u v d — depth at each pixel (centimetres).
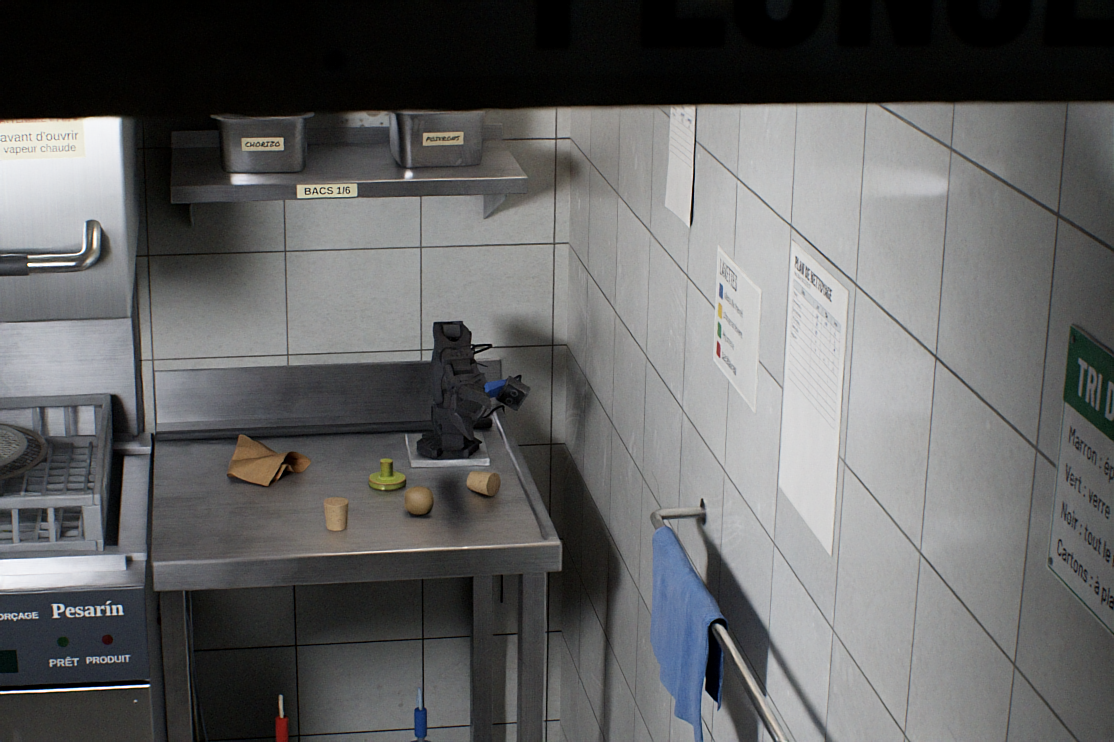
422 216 383.4
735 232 267.0
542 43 46.9
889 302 207.6
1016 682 177.3
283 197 346.8
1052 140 165.5
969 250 185.0
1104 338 157.3
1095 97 50.1
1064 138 163.1
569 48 47.1
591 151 363.3
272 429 379.5
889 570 210.6
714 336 279.7
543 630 339.7
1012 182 174.3
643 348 326.3
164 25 45.9
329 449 374.3
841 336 223.3
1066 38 48.9
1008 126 174.6
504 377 395.9
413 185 349.8
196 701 406.7
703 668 256.9
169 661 330.7
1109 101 50.2
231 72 46.5
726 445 276.0
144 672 324.7
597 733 378.8
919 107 196.4
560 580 411.2
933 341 195.3
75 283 304.0
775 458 252.1
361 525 340.7
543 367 396.5
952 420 191.0
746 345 263.0
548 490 404.7
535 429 400.3
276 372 387.1
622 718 354.6
